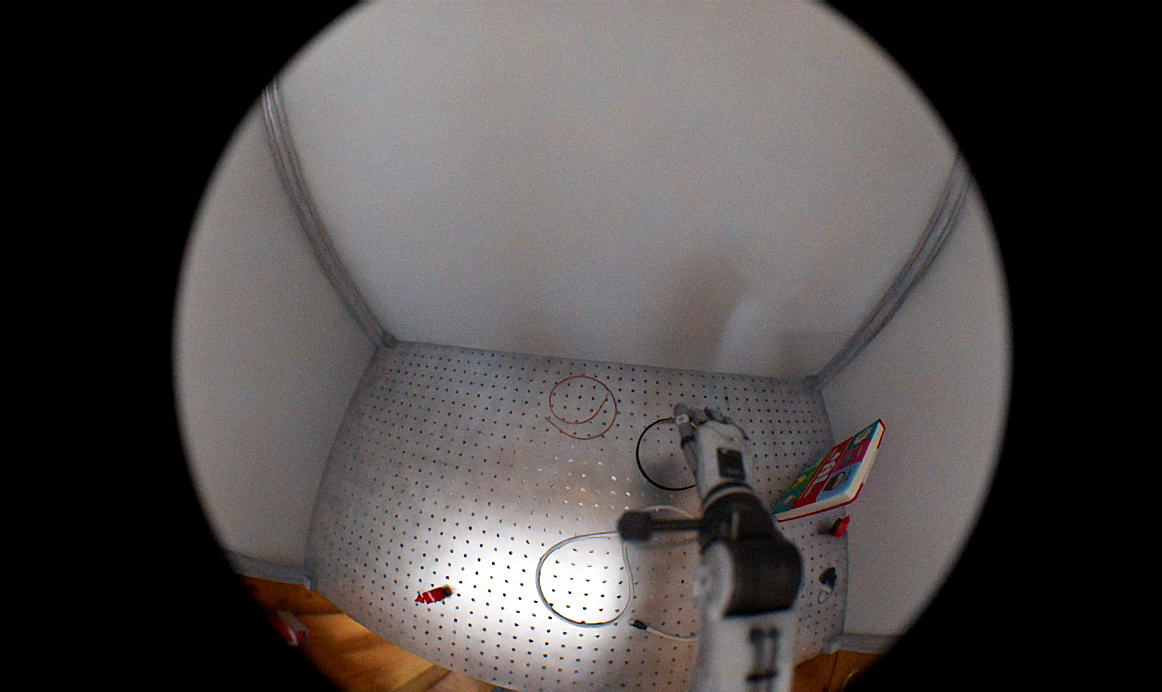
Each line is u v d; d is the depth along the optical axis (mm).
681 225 336
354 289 468
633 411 531
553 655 263
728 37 134
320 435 402
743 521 194
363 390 528
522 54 176
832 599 264
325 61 102
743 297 415
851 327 417
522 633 284
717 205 304
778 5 76
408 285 465
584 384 564
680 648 266
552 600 325
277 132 142
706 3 105
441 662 221
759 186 270
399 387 540
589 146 267
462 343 599
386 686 228
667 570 357
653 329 503
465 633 270
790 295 393
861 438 301
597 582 347
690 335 504
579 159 281
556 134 257
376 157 258
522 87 209
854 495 232
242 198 142
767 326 458
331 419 441
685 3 111
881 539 247
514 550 373
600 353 576
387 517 374
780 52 127
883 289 327
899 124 115
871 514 299
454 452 467
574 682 233
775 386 567
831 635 209
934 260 208
